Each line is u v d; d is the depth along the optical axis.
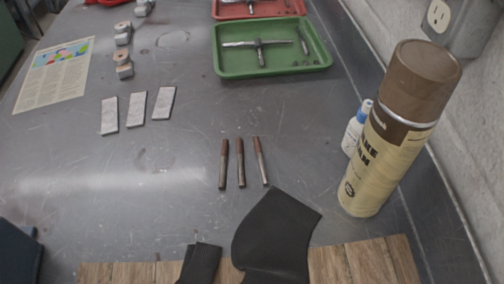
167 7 0.775
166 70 0.595
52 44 0.688
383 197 0.345
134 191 0.420
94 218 0.392
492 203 0.253
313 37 0.644
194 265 0.345
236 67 0.589
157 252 0.364
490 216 0.254
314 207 0.403
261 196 0.415
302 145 0.470
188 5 0.777
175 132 0.490
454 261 0.288
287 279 0.324
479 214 0.270
